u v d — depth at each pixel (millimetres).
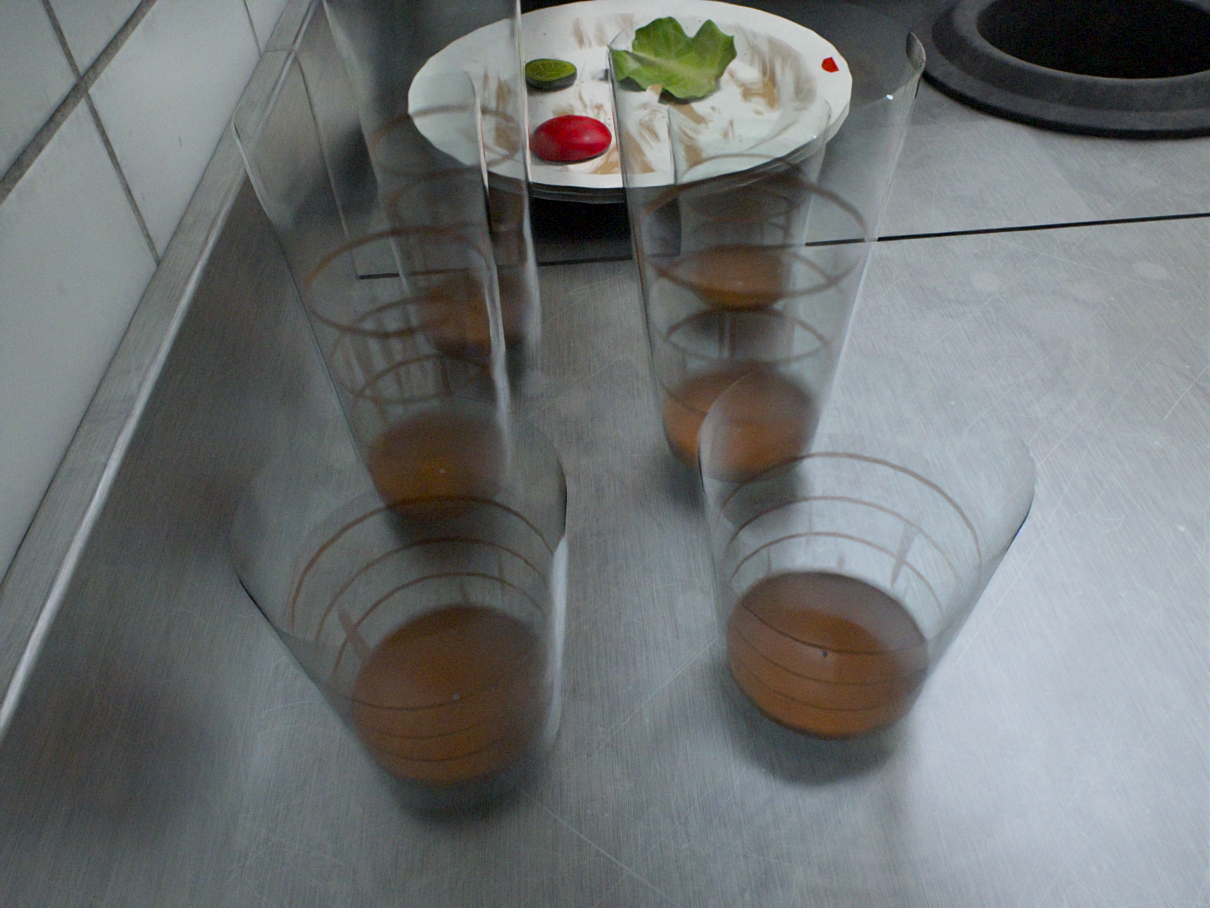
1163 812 261
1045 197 489
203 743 254
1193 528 331
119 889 206
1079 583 317
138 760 219
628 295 445
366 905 254
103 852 201
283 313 347
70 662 194
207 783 254
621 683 298
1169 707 283
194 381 265
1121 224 468
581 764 279
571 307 441
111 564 213
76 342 233
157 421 241
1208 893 246
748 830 263
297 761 284
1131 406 376
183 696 244
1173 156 512
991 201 488
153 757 226
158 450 240
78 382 233
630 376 403
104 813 203
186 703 245
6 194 209
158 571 235
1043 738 278
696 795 271
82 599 201
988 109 556
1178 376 387
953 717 284
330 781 279
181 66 309
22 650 183
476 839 265
